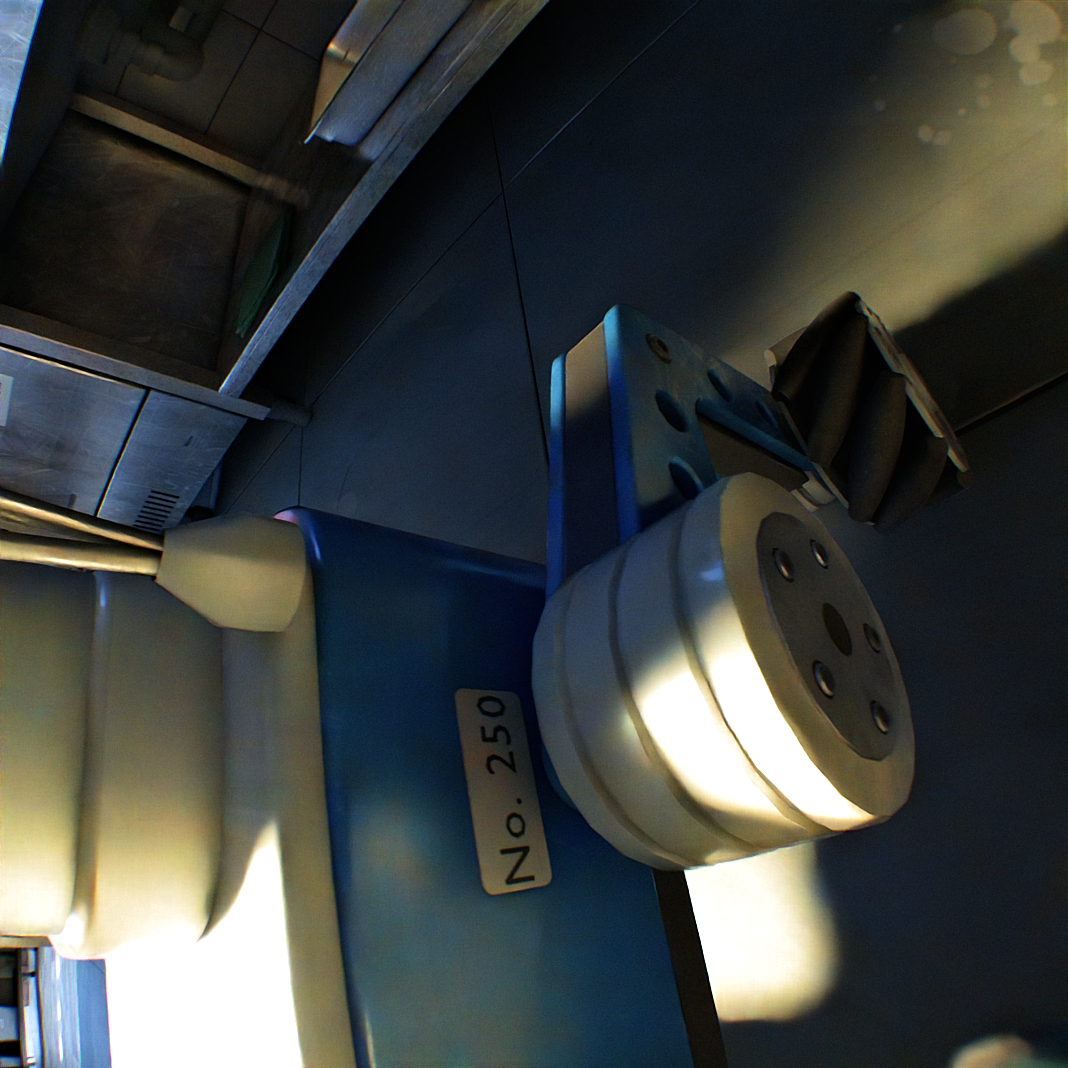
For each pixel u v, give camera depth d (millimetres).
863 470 294
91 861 130
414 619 173
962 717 317
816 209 451
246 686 153
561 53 778
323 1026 110
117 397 979
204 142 1194
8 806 124
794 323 450
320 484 1027
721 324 501
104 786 135
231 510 1395
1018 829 280
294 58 1115
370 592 168
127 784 139
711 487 155
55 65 684
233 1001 130
